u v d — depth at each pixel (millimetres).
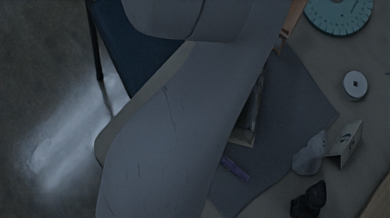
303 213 935
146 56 1350
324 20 1085
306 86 1050
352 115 1041
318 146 906
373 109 1047
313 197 883
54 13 1889
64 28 1875
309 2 1095
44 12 1888
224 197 980
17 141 1753
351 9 1096
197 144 407
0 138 1753
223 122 395
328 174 1006
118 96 1815
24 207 1694
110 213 456
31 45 1850
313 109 1038
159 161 420
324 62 1070
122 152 442
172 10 311
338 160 1014
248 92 380
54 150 1751
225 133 402
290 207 984
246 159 1002
